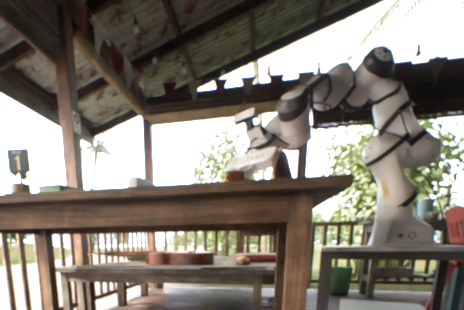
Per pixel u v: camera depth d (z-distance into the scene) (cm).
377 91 114.0
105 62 260.3
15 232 148.8
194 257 211.2
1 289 411.9
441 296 125.9
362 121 324.2
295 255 87.1
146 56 307.9
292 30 350.1
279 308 143.9
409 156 106.4
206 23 289.7
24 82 297.9
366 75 111.2
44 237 165.2
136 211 95.9
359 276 354.3
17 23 176.0
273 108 328.4
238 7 281.1
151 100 365.0
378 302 131.0
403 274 311.4
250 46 356.1
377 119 114.5
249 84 328.7
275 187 80.1
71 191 93.6
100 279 183.3
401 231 109.7
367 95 117.3
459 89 298.3
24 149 104.2
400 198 108.8
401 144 104.9
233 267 165.7
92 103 371.5
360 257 106.4
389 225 110.4
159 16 274.6
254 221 88.3
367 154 109.2
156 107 346.4
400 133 111.4
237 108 329.4
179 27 296.1
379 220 114.2
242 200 87.9
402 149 105.2
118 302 290.2
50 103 339.8
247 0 278.4
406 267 326.5
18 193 98.1
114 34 279.5
